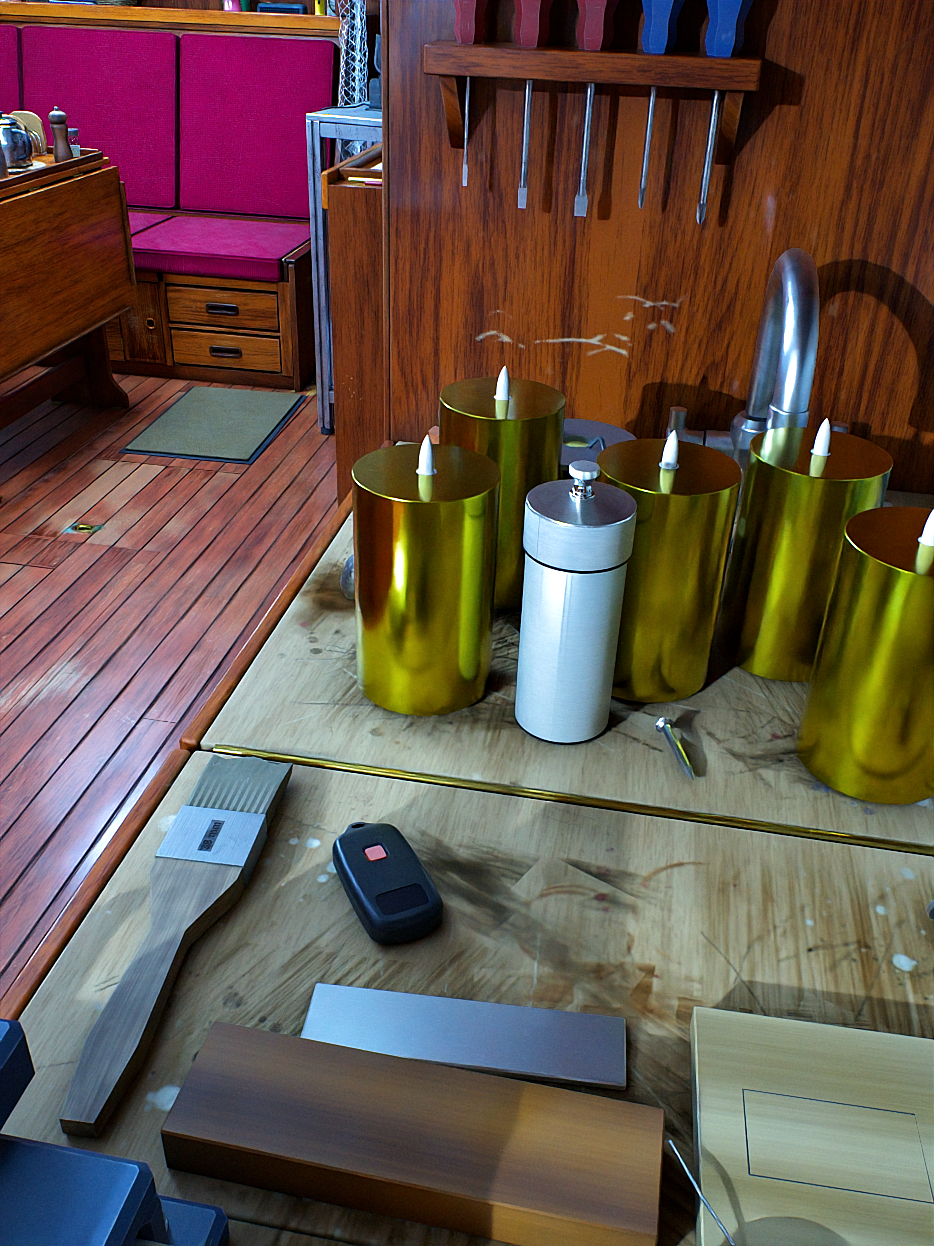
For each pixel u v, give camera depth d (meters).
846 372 0.829
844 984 0.439
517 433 0.622
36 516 2.813
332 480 3.068
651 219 0.799
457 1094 0.367
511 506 0.645
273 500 2.941
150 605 2.446
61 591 2.486
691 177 0.780
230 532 2.769
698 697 0.610
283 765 0.531
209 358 3.684
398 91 0.787
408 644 0.560
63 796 1.883
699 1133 0.367
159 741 2.024
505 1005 0.419
